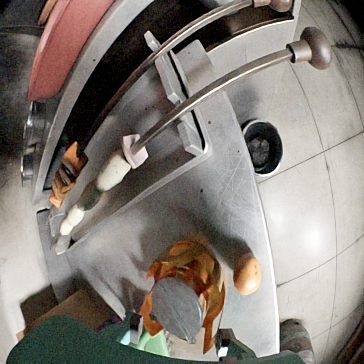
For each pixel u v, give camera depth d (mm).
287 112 663
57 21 57
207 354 216
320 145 580
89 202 192
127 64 291
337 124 466
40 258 349
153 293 170
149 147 204
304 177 678
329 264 621
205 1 149
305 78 531
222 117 158
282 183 759
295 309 779
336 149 510
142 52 268
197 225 193
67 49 102
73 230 358
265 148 651
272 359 68
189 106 115
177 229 207
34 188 294
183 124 115
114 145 236
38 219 357
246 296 174
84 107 386
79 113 393
